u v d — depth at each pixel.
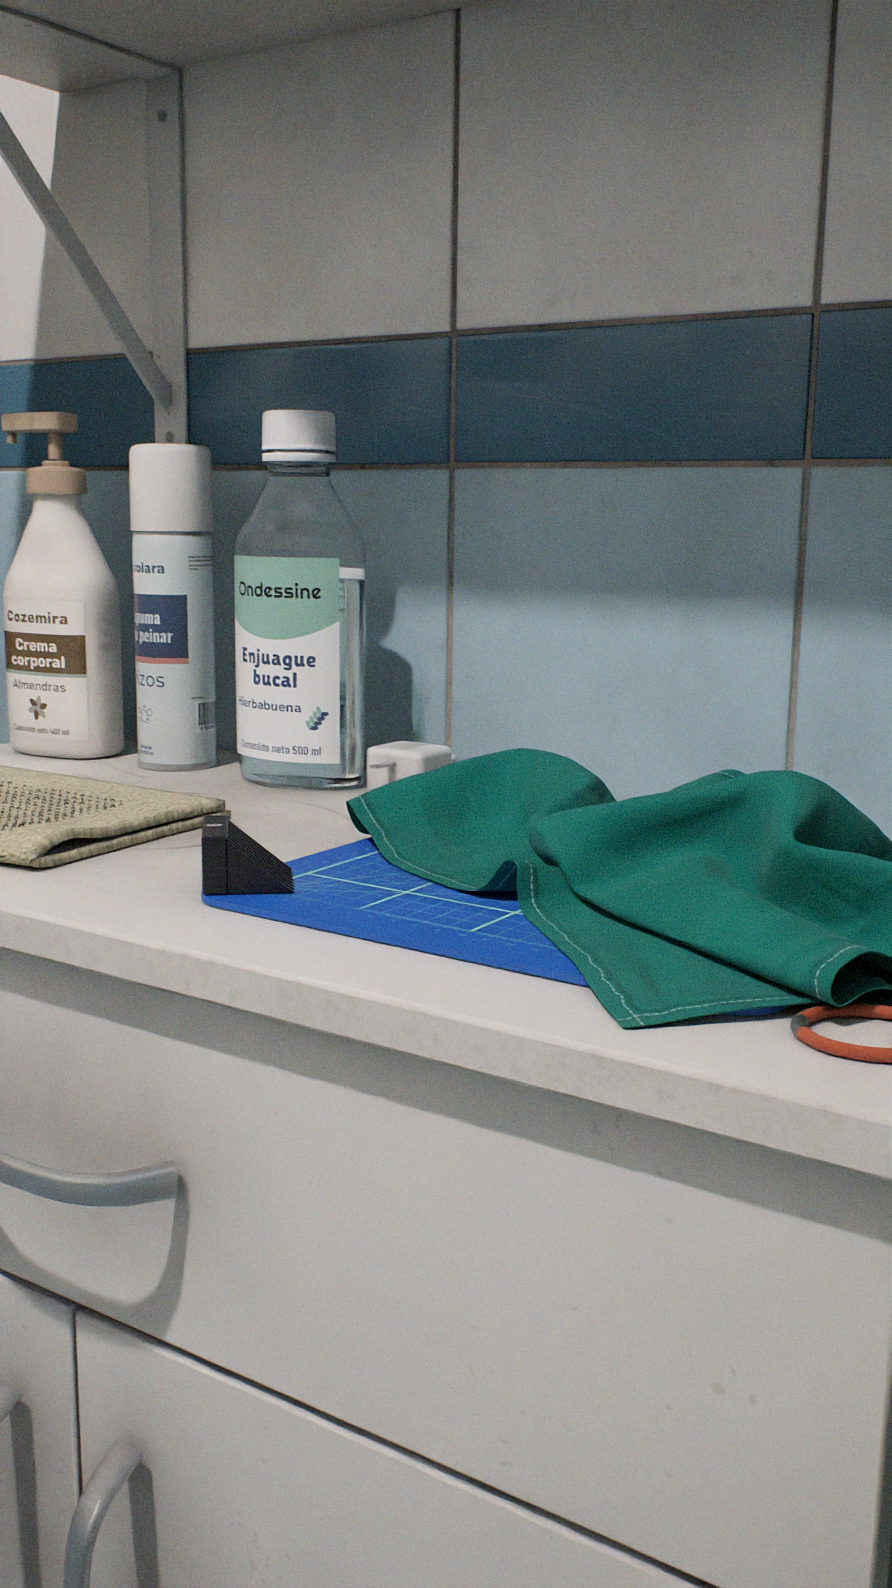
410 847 0.636
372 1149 0.490
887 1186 0.389
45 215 0.810
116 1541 0.603
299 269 0.840
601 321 0.742
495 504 0.791
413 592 0.831
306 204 0.830
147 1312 0.569
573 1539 0.468
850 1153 0.381
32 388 0.978
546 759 0.663
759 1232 0.413
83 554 0.869
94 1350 0.591
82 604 0.864
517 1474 0.477
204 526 0.834
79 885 0.593
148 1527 0.589
